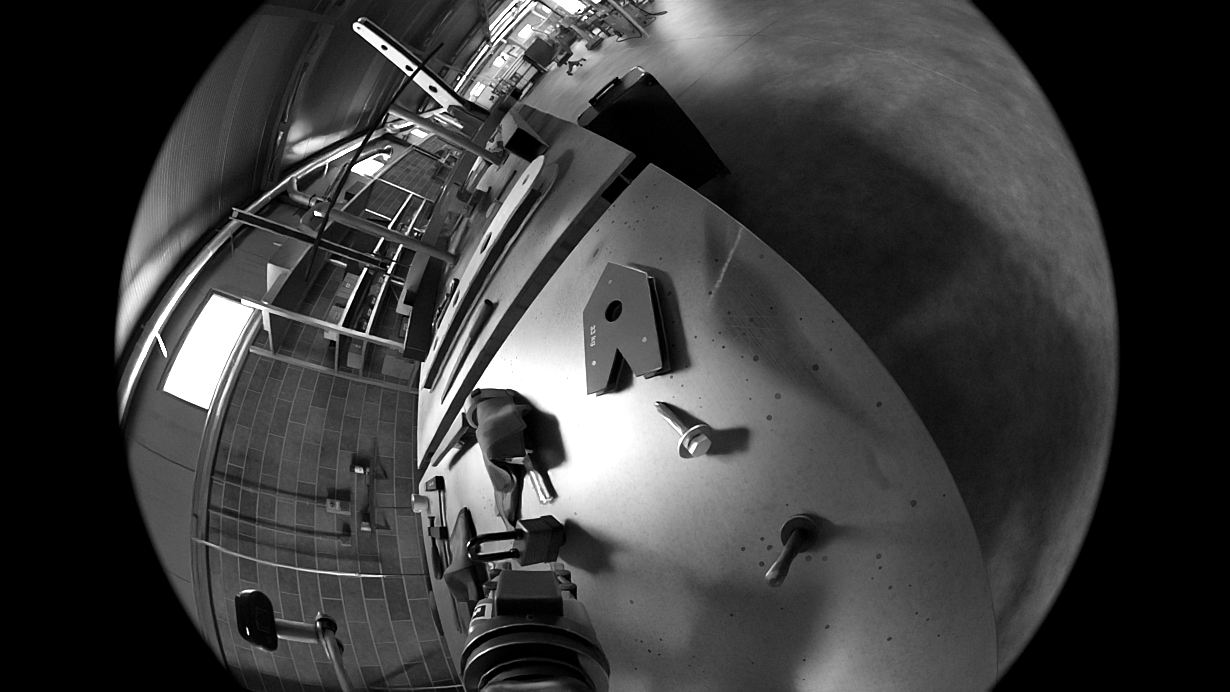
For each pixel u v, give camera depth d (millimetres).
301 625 114
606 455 292
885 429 132
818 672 93
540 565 323
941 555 75
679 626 183
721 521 194
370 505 1661
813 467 161
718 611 168
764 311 213
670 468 238
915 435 116
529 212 620
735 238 245
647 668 182
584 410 332
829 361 170
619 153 428
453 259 1201
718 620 165
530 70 9007
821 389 170
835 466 150
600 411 313
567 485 322
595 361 314
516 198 613
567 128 676
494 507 424
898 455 122
